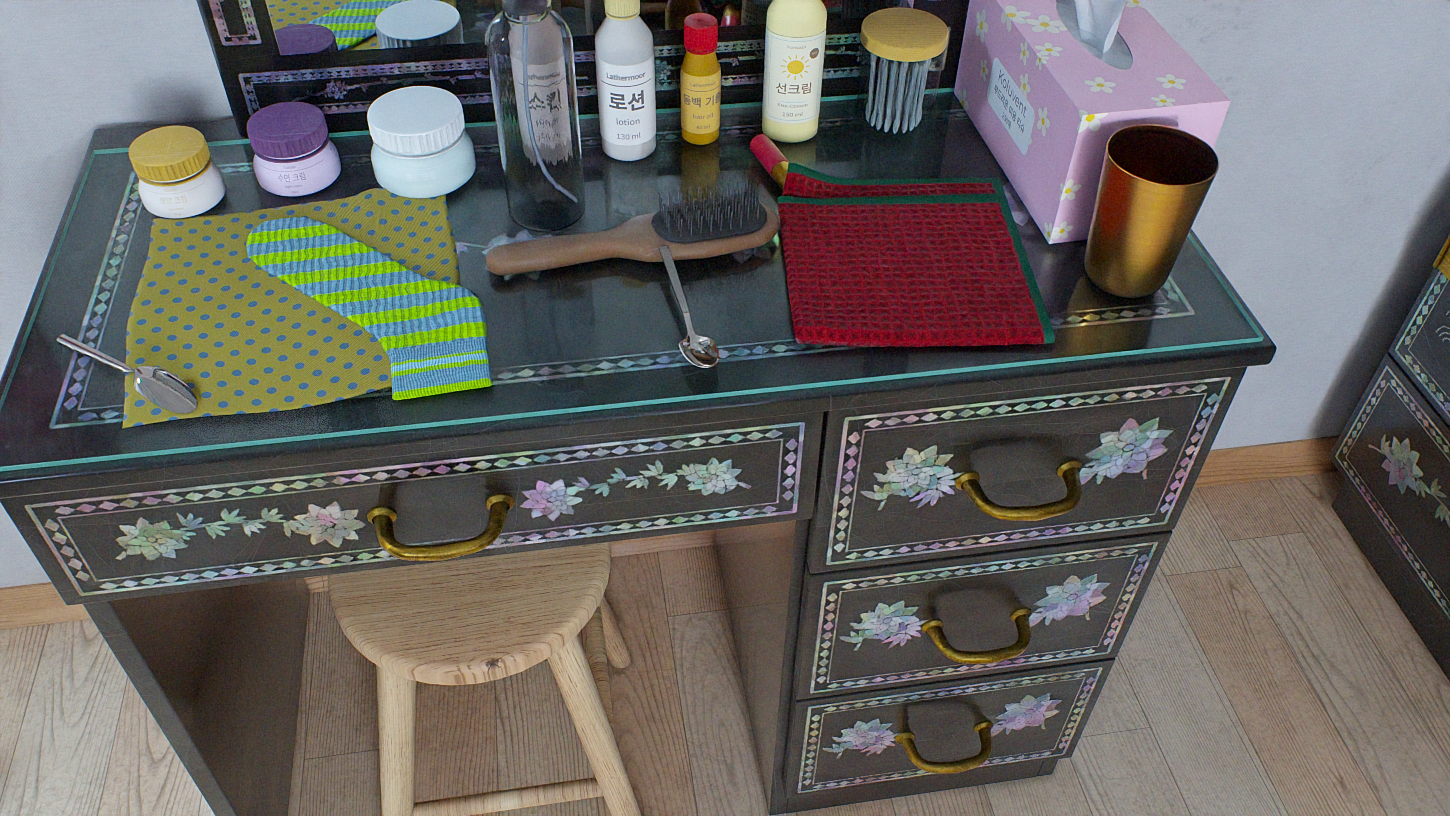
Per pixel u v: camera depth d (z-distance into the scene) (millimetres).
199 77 1064
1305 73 1253
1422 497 1455
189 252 936
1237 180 1342
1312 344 1563
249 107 1035
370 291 900
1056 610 1108
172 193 950
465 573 1084
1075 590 1089
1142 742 1435
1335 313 1527
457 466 845
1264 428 1674
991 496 970
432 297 895
